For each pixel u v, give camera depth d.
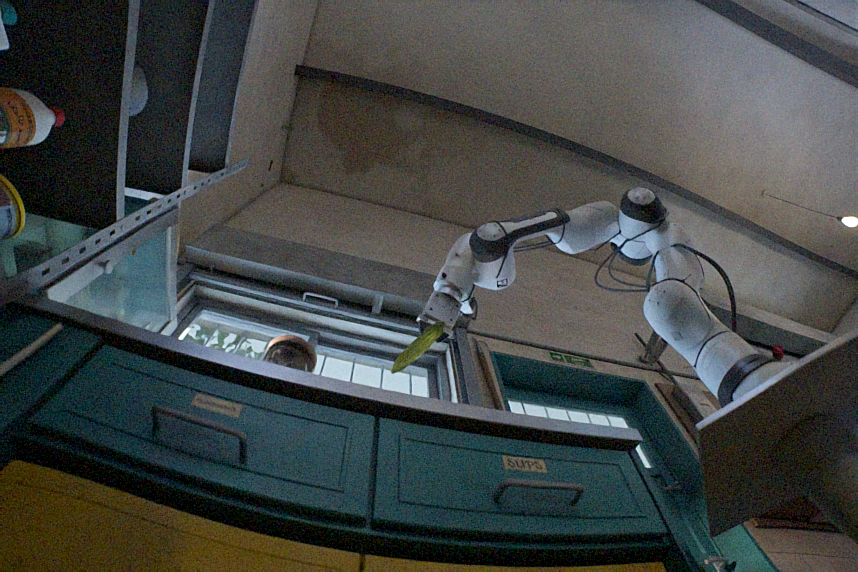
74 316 0.536
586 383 2.054
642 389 2.071
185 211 1.891
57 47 0.593
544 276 3.244
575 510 0.520
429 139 3.550
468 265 1.031
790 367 0.411
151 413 0.435
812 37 3.086
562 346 2.235
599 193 3.792
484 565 0.480
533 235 0.963
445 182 3.721
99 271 0.739
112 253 0.778
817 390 0.421
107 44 0.599
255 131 2.617
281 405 0.562
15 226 0.494
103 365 0.500
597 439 0.663
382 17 3.077
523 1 3.032
